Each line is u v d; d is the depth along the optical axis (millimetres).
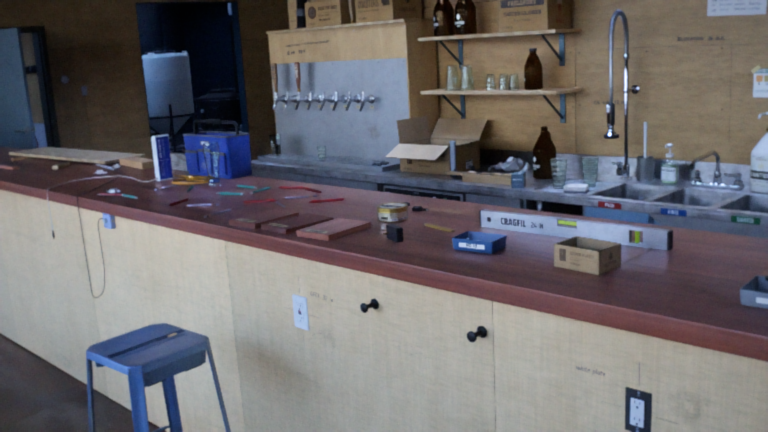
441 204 2828
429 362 2256
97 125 9921
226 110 14465
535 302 1812
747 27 3619
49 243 4101
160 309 3355
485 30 4671
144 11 15679
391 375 2383
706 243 2106
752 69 3635
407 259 2129
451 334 2173
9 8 8976
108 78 9955
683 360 1696
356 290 2420
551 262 2018
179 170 4093
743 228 3221
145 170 4173
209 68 15947
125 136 10215
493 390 2104
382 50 4886
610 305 1675
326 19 5221
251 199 3147
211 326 3080
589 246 2002
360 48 5018
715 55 3750
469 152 4616
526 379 2016
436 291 2181
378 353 2406
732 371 1621
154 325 2713
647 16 3952
